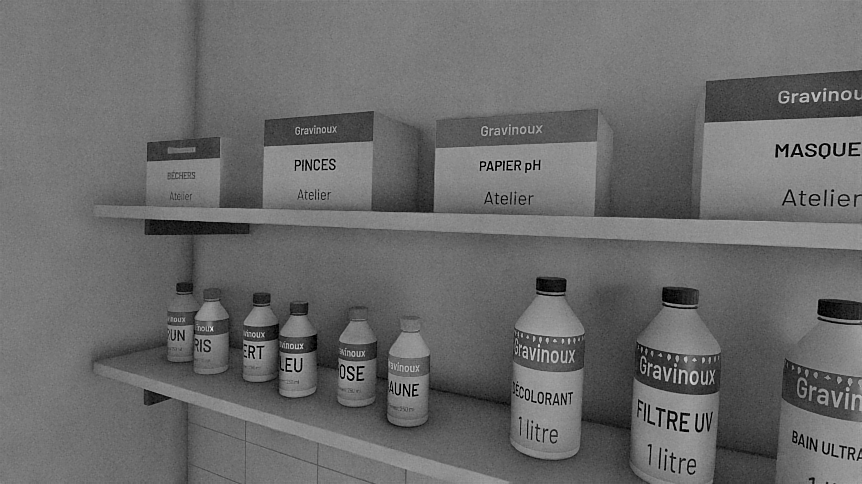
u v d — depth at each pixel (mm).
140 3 987
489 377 795
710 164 480
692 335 528
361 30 898
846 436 455
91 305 931
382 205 700
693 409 518
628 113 692
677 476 523
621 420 703
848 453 454
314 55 949
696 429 519
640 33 682
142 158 1008
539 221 522
